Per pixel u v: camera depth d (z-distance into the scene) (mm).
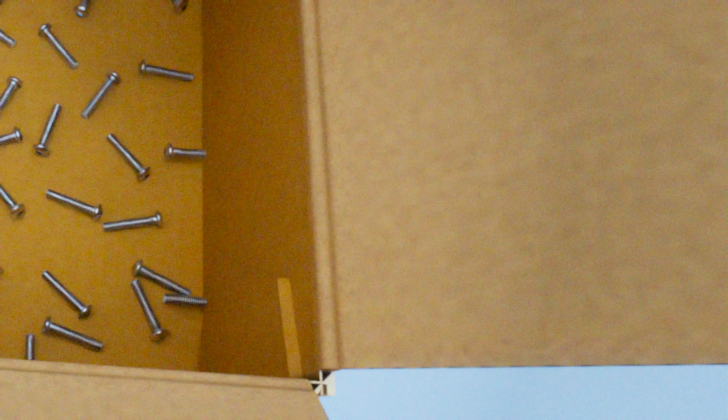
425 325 171
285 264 231
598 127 153
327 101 211
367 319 183
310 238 208
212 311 341
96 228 381
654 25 150
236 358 272
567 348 147
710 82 140
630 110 149
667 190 141
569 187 154
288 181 234
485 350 159
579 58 160
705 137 138
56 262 374
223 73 351
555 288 152
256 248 268
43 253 376
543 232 156
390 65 197
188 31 423
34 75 412
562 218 154
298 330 214
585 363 144
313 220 206
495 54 175
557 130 159
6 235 379
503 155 167
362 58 205
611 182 149
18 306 366
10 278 371
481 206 168
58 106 400
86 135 399
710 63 140
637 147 146
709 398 358
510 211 163
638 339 138
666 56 147
